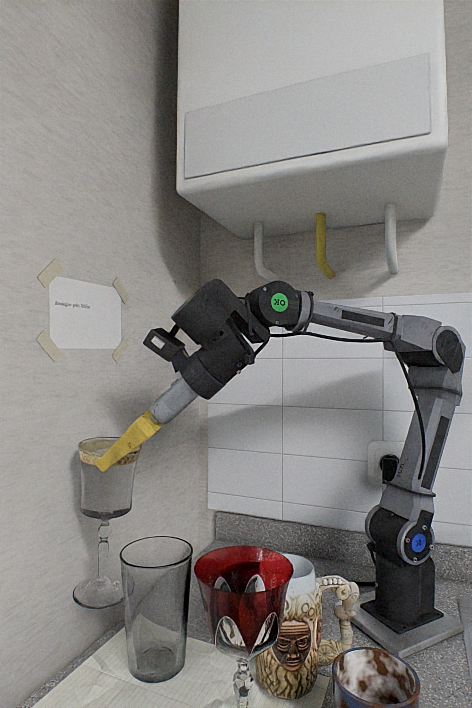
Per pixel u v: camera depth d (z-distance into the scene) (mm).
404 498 609
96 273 652
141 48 756
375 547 638
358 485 815
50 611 563
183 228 898
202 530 955
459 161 759
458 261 758
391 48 543
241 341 512
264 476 891
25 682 523
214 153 639
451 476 751
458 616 629
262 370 897
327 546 824
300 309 540
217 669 519
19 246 523
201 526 956
